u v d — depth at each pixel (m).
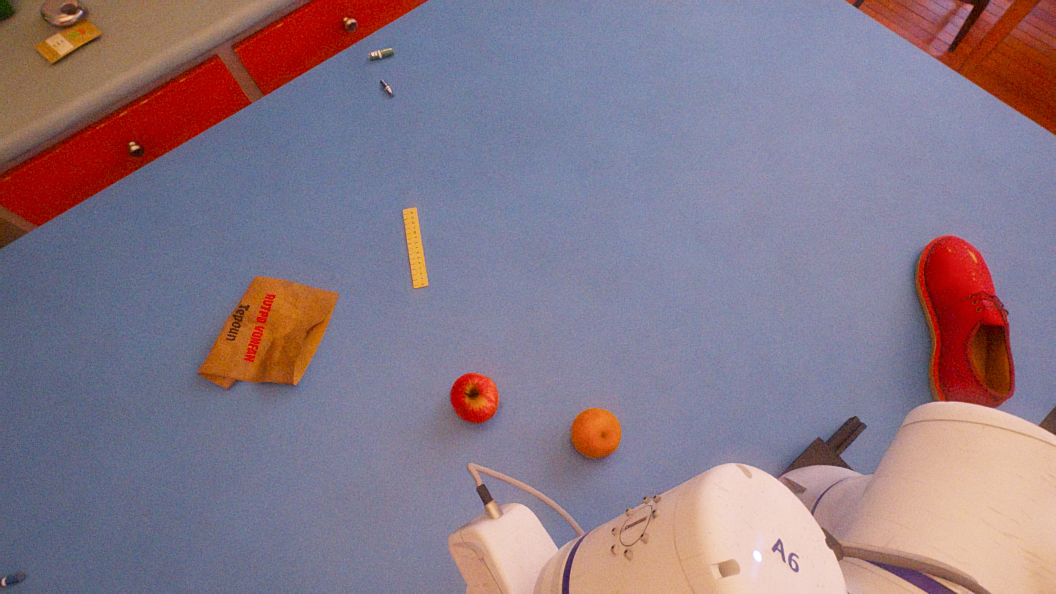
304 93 1.053
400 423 0.803
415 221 0.932
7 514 0.769
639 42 1.080
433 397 0.816
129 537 0.753
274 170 0.985
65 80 0.935
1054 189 0.925
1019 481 0.304
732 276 0.879
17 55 0.961
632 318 0.856
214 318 0.876
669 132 0.994
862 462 0.764
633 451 0.778
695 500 0.269
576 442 0.740
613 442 0.731
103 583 0.732
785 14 1.098
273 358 0.821
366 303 0.879
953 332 0.786
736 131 0.990
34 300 0.897
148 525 0.758
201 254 0.922
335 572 0.729
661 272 0.886
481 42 1.092
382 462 0.782
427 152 0.991
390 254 0.912
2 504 0.775
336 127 1.019
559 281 0.884
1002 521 0.296
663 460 0.772
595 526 0.742
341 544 0.742
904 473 0.336
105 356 0.856
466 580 0.438
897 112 0.996
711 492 0.269
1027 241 0.889
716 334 0.842
